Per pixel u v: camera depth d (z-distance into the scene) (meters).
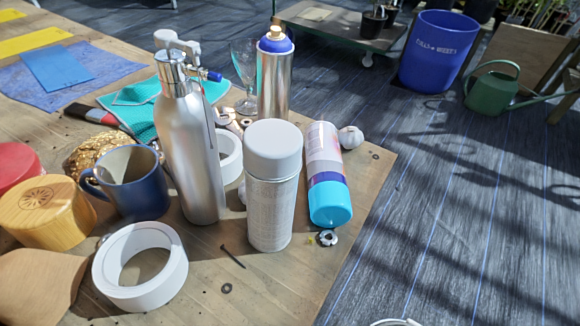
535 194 1.715
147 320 0.354
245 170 0.320
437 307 1.226
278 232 0.391
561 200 1.696
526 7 3.793
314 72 2.563
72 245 0.409
